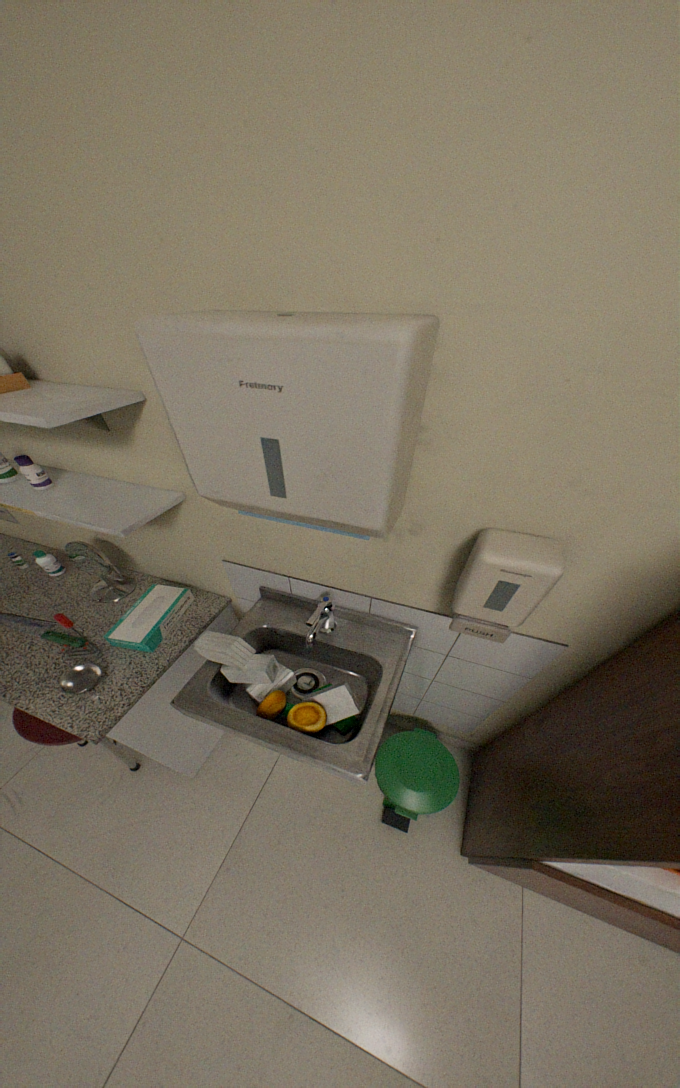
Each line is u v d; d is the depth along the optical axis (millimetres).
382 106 289
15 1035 829
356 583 798
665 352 340
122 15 301
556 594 617
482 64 259
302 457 424
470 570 528
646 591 548
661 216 282
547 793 718
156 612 954
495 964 914
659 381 357
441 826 1146
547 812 694
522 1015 850
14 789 1232
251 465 463
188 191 374
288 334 326
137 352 544
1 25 330
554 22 238
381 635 857
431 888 1029
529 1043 819
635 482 436
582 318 342
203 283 437
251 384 375
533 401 409
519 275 335
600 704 644
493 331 374
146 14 296
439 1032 831
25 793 1222
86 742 1347
